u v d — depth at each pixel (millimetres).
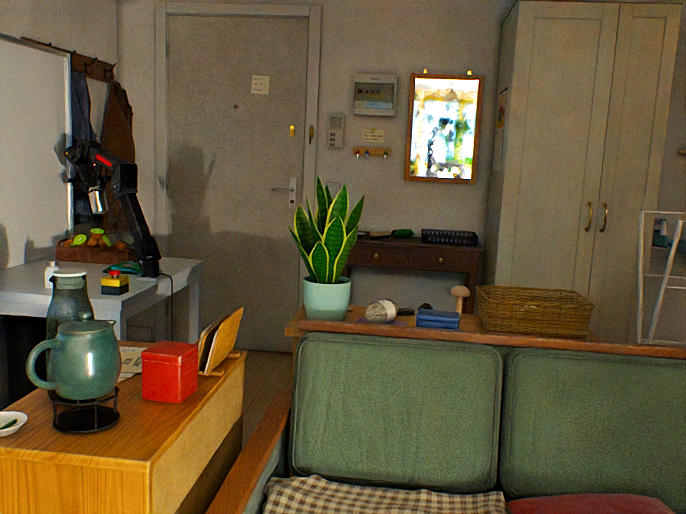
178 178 3935
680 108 3548
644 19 2971
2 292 2134
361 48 3692
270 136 3831
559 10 3000
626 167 3081
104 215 3621
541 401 1603
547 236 3174
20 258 2611
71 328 1156
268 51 3754
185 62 3820
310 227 2035
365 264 3547
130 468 1080
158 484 1135
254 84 3793
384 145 3762
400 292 3888
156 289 2376
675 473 1544
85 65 3446
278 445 1688
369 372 1638
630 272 3155
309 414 1643
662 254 3679
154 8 3791
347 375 1640
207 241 3976
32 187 2662
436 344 1645
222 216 3941
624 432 1566
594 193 3109
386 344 1658
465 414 1603
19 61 2523
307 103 3761
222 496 1274
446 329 1810
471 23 3603
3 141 2456
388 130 3746
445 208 3779
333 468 1635
